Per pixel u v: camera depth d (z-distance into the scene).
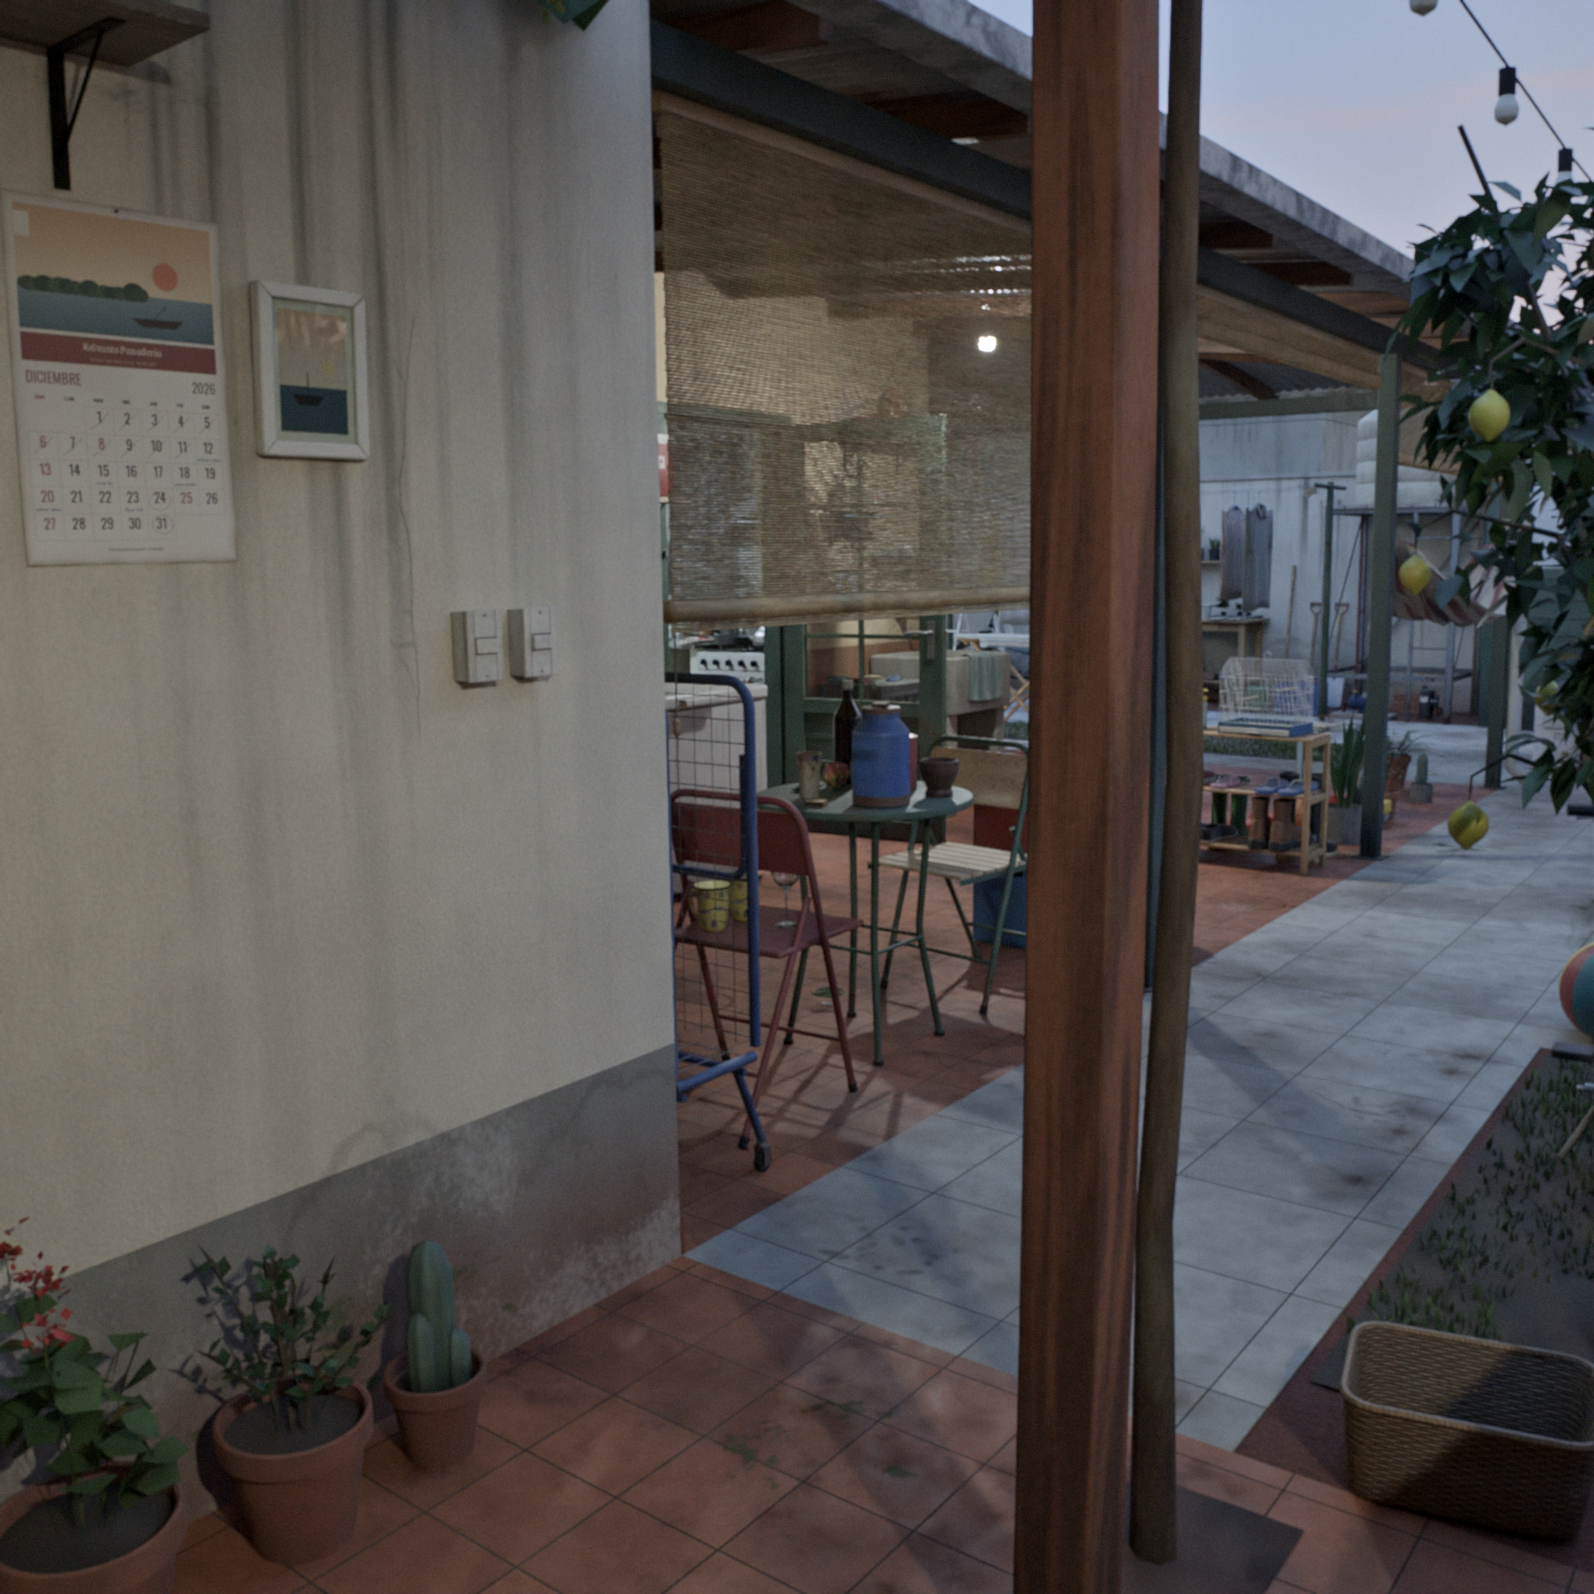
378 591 2.233
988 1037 4.272
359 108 2.124
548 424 2.475
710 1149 3.482
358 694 2.221
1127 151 1.433
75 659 1.867
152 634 1.948
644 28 2.566
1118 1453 1.701
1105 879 1.537
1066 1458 1.662
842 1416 2.371
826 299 3.170
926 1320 2.675
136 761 1.946
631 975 2.757
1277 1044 4.161
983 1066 4.027
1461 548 12.694
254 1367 2.013
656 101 2.718
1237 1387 2.429
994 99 3.350
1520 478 2.256
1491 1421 2.223
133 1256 1.998
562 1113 2.643
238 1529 2.085
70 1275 1.926
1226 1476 2.187
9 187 1.742
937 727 7.054
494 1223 2.533
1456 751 10.295
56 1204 1.904
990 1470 2.219
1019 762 4.545
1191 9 1.706
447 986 2.407
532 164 2.394
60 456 1.826
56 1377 1.673
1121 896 1.563
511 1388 2.463
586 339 2.526
